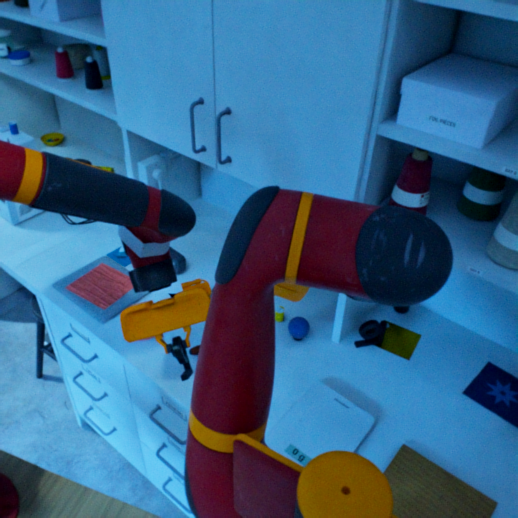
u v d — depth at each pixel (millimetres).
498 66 1021
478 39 1078
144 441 1579
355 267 515
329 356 1359
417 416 1220
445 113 931
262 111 1151
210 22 1128
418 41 990
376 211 524
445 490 1063
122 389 1484
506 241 980
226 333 577
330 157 1089
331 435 1155
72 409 2075
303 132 1104
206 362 613
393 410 1232
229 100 1202
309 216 520
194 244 1740
